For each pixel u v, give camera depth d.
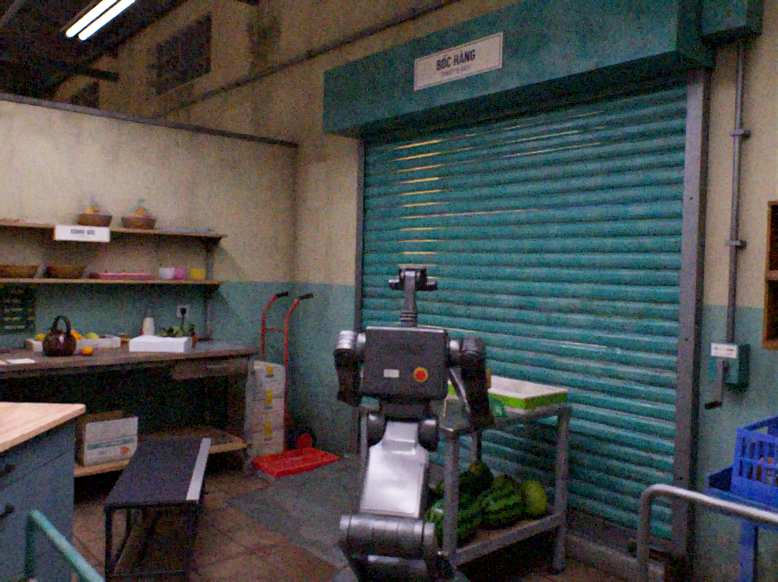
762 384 2.706
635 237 3.070
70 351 3.715
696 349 2.861
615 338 3.137
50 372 3.531
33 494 2.134
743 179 2.763
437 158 4.021
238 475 4.367
